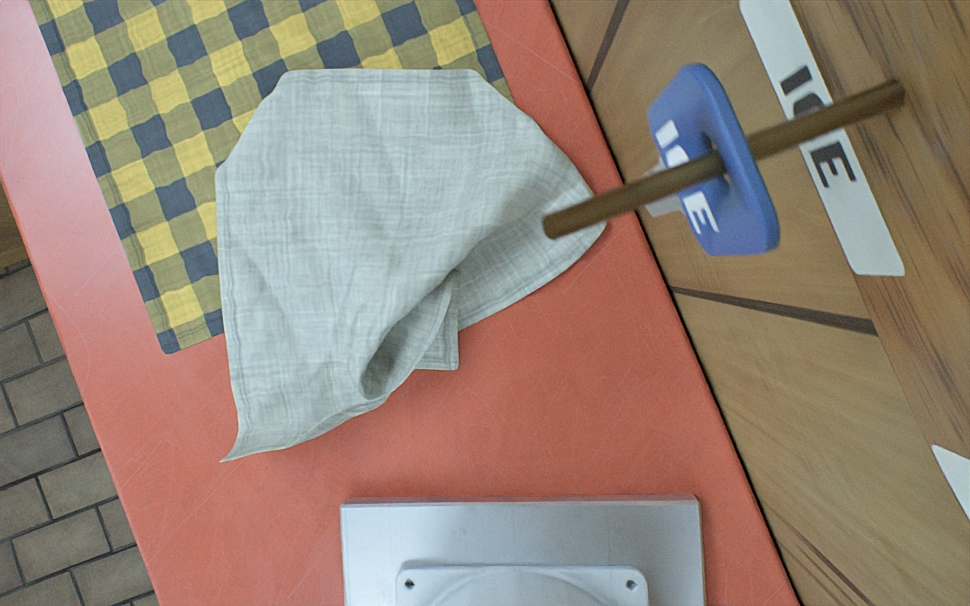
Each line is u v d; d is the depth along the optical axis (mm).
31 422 1393
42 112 404
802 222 171
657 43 226
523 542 358
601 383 364
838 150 103
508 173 346
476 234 339
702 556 347
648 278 360
